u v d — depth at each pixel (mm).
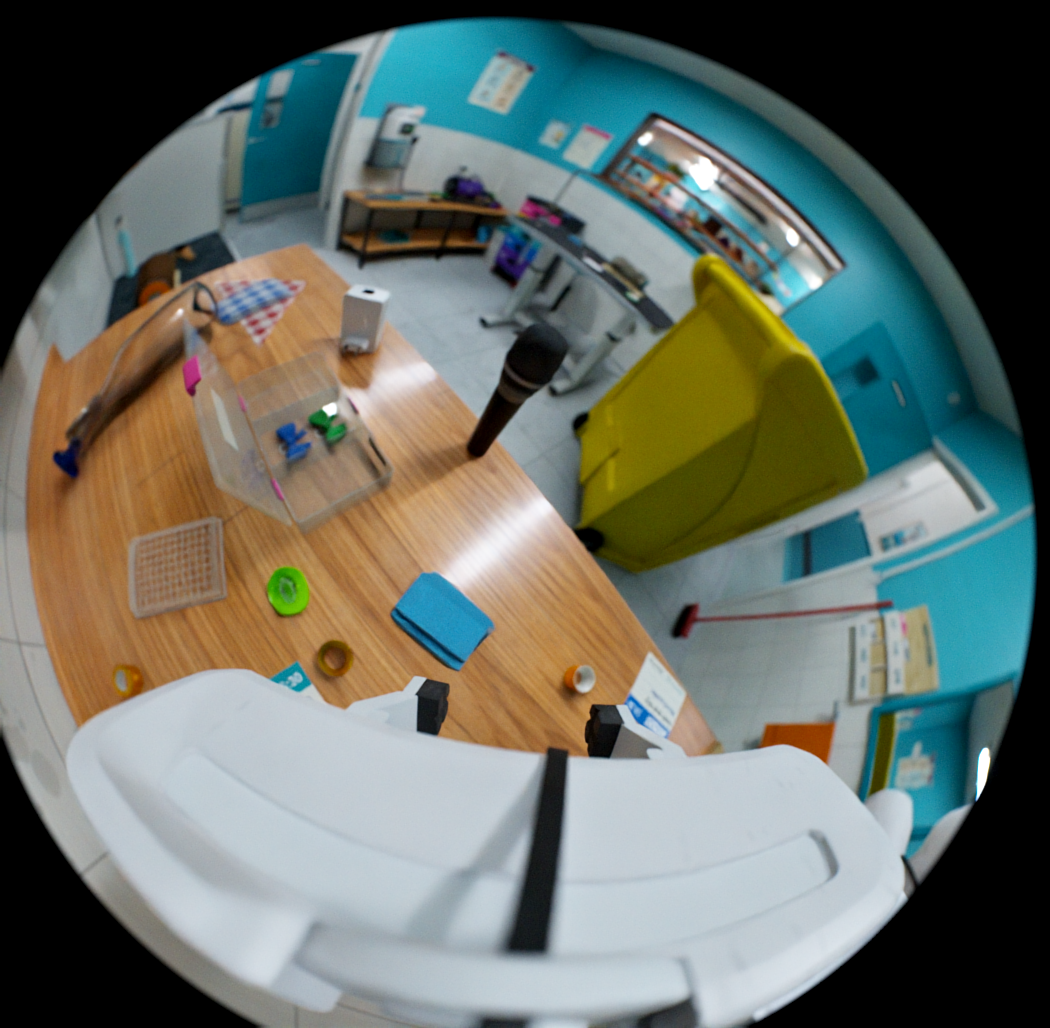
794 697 885
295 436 297
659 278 1680
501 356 1814
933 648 359
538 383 262
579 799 53
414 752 63
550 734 327
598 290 2072
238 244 1207
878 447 1042
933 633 389
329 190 1506
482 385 1662
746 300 555
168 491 219
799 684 909
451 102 619
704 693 1360
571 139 1044
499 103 713
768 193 1136
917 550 627
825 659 868
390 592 305
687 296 1641
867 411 1000
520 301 1768
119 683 136
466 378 1631
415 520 338
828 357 1040
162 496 214
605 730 100
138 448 202
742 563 2397
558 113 837
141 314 202
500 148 1240
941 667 291
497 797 53
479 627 319
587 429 1678
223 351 278
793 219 1189
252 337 301
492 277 2170
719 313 801
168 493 219
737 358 721
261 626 241
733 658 1389
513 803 52
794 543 3087
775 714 907
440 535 345
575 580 402
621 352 2344
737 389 719
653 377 1163
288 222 1485
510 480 406
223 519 247
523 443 1646
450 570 338
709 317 853
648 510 1171
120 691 130
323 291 374
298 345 332
